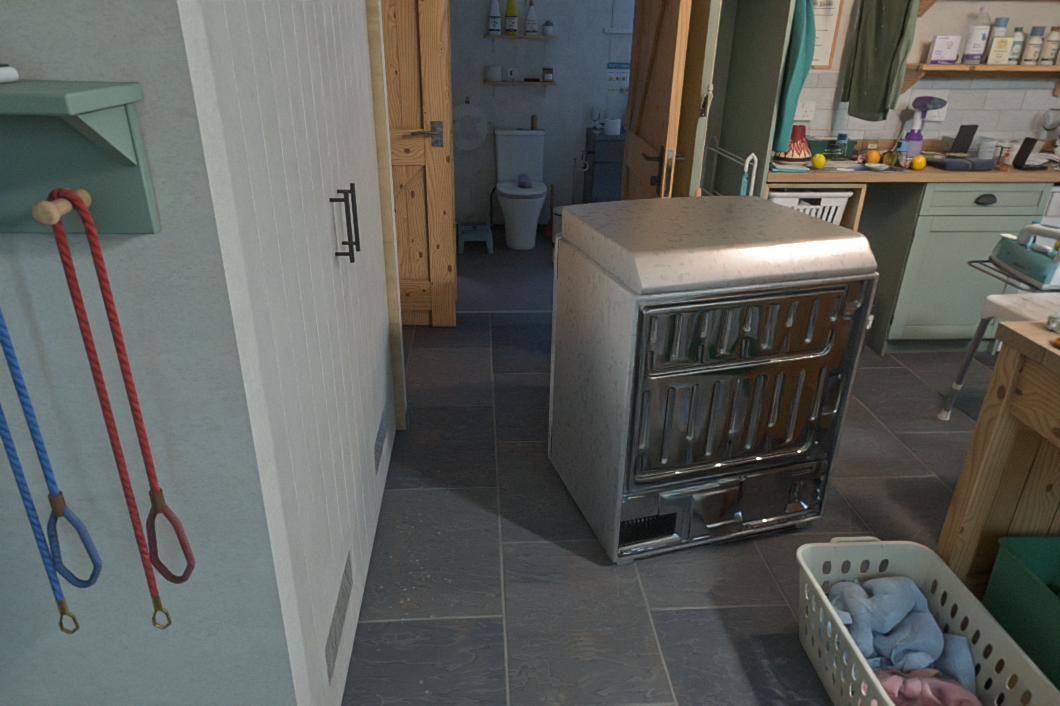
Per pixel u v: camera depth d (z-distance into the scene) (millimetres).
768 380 2017
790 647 1886
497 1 4915
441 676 1778
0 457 919
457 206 5568
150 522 918
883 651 1718
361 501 1996
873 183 3652
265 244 1128
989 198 3251
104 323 855
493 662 1820
